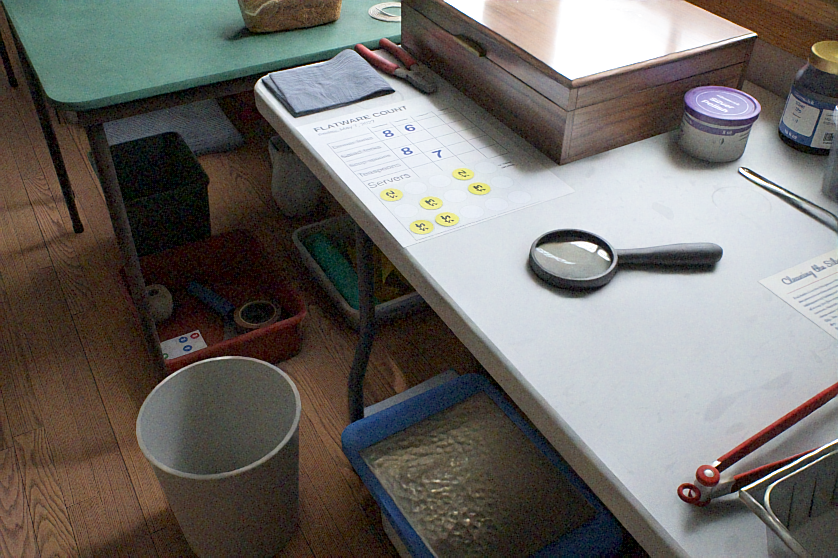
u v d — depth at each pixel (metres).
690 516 0.569
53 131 1.892
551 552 1.185
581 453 0.617
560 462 1.308
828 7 0.950
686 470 0.599
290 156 2.006
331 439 1.557
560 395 0.656
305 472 1.496
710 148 0.933
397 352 1.745
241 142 2.430
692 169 0.931
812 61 0.918
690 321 0.728
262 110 1.070
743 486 0.575
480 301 0.745
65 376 1.675
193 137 2.449
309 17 1.292
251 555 1.320
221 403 1.380
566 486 1.272
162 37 1.272
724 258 0.801
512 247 0.810
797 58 1.062
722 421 0.637
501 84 0.984
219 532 1.255
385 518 1.319
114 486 1.466
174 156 2.025
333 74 1.088
